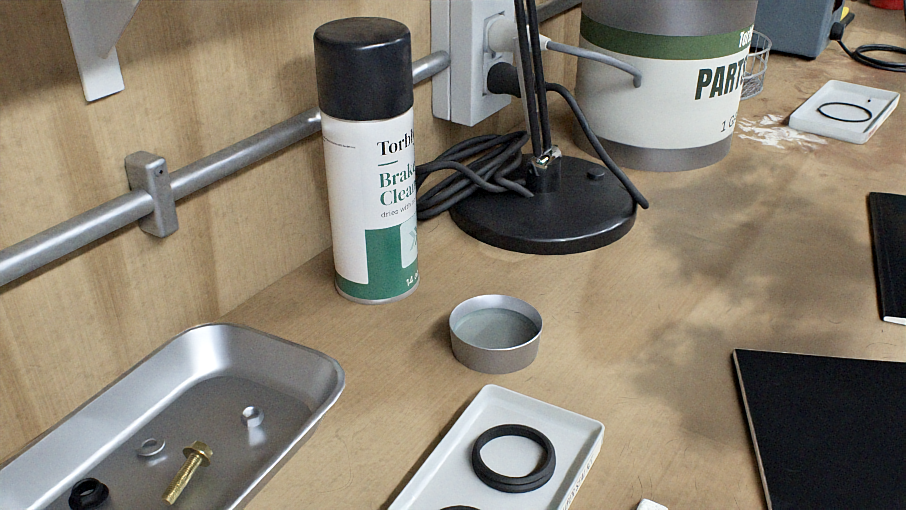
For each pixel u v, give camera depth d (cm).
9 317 46.4
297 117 59.3
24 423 49.3
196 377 54.0
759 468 47.3
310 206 65.8
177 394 52.7
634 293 62.9
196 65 52.2
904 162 82.8
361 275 60.3
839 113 93.1
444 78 73.8
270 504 45.3
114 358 53.6
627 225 70.1
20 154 44.1
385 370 55.1
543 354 56.5
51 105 44.8
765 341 57.8
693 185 78.4
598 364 55.6
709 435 49.8
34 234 46.2
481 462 46.3
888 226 70.5
